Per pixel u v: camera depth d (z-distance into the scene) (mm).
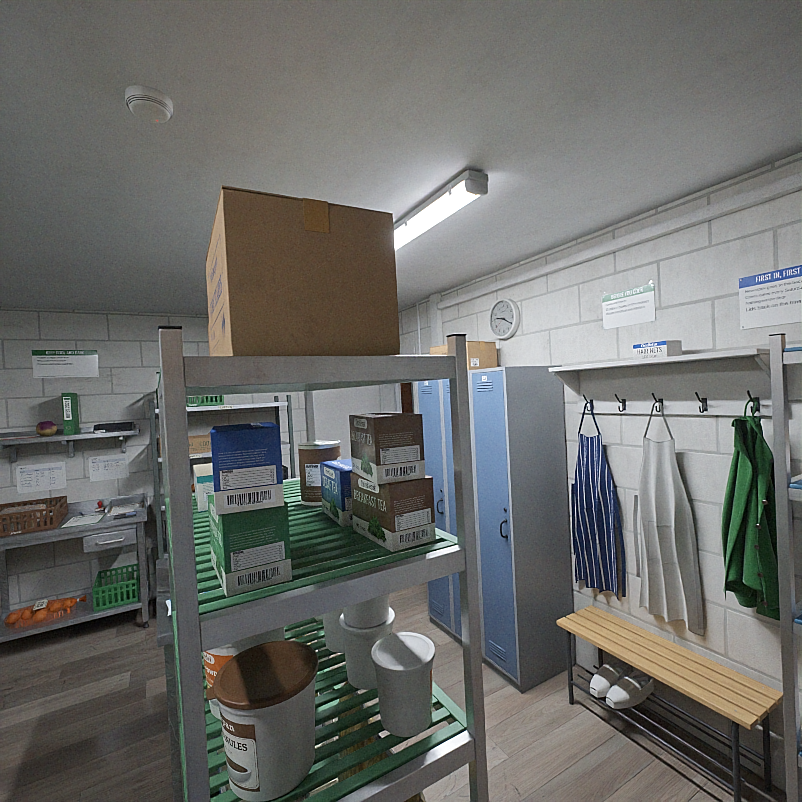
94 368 3589
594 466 2383
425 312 3843
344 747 906
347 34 980
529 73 1132
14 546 2938
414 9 925
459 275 3101
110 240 2114
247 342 762
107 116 1213
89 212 1801
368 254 871
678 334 2012
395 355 899
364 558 879
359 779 825
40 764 2082
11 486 3327
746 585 1736
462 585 917
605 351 2340
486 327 3158
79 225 1923
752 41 1062
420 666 912
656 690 2194
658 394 2087
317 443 1377
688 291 1964
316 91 1157
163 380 631
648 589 2124
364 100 1203
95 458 3588
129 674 2746
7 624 3065
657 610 2134
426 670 927
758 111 1347
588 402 2385
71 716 2397
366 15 933
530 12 947
